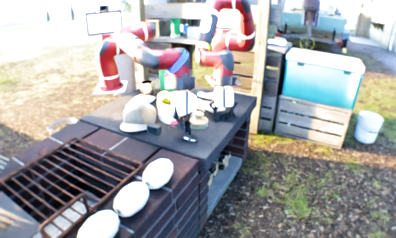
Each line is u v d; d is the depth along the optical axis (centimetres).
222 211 142.6
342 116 189.0
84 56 536.9
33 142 204.9
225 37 167.4
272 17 183.0
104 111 145.4
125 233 69.5
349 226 127.3
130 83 302.9
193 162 102.7
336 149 200.5
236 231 129.1
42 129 227.0
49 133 220.2
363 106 288.4
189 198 105.0
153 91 168.3
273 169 178.1
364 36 1172.2
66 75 399.5
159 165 86.4
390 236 118.1
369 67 493.8
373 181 161.2
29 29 1430.7
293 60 194.7
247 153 196.8
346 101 186.9
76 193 120.7
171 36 240.9
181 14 217.0
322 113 196.4
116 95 308.0
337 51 649.0
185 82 106.6
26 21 2463.1
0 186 83.3
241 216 138.8
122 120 135.0
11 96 311.5
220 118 134.8
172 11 219.6
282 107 211.4
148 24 128.3
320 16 532.5
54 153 105.4
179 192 94.3
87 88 334.2
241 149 178.8
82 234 59.7
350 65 174.6
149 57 97.5
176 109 108.7
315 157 190.6
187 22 629.4
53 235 98.8
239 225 132.3
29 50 648.0
